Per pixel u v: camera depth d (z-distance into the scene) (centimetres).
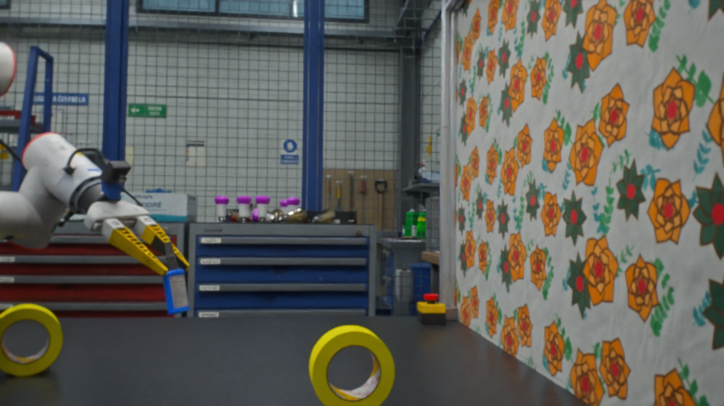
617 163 91.5
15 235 102.6
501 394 104.3
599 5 97.8
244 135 676.5
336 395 91.3
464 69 180.2
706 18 71.0
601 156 96.4
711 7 70.0
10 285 233.7
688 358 73.6
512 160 137.2
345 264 241.6
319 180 317.1
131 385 107.5
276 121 680.2
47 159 102.6
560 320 110.8
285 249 243.1
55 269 235.3
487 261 154.6
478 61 165.8
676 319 76.3
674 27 77.5
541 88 121.3
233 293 240.7
